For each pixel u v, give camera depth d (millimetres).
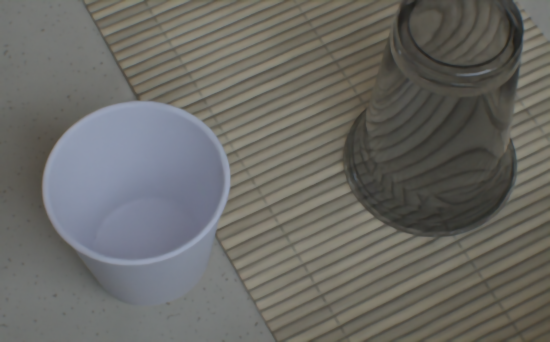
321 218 661
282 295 639
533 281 642
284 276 644
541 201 666
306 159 679
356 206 665
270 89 703
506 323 630
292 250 652
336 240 654
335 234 656
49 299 642
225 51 716
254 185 671
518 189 669
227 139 686
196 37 721
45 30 728
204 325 634
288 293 639
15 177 679
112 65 716
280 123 691
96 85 709
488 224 659
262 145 684
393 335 627
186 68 710
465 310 634
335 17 728
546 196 667
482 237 655
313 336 627
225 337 631
